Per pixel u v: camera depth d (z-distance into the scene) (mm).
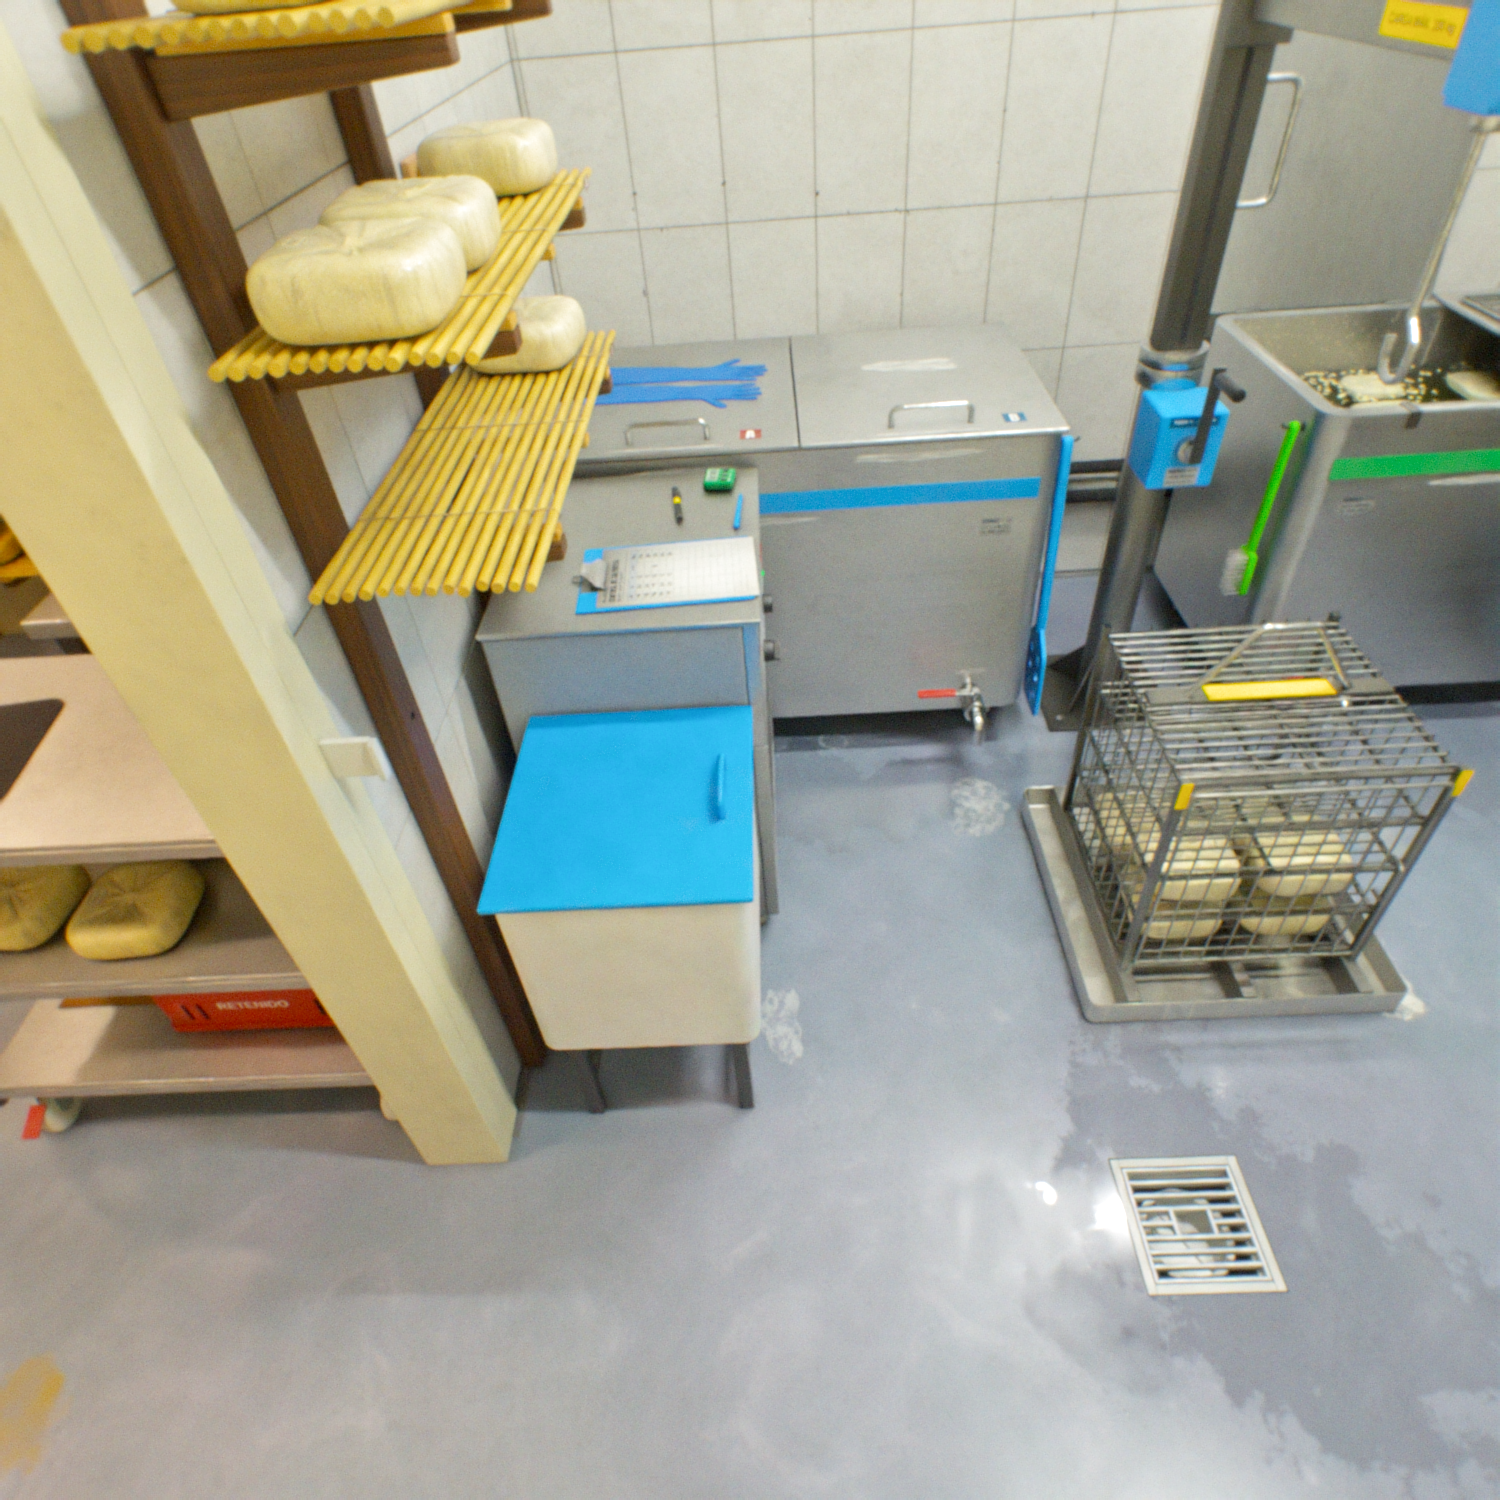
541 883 1465
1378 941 2042
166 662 1040
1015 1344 1578
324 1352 1634
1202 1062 1931
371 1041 1564
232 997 1838
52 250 791
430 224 964
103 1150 1939
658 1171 1834
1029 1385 1533
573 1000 1600
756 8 2272
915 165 2492
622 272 2664
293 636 1164
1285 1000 1956
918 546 2264
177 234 941
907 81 2370
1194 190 1926
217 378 914
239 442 1065
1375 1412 1478
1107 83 2375
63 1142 1958
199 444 980
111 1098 2027
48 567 960
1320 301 2563
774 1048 2016
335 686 1264
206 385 1008
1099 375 2864
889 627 2420
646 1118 1917
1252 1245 1681
